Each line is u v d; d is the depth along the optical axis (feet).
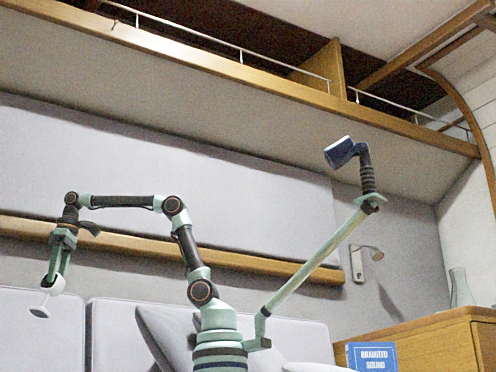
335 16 9.149
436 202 11.087
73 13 7.101
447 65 10.299
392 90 10.913
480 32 9.552
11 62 7.237
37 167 7.236
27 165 7.179
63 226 6.112
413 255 10.409
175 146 8.391
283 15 9.080
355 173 10.010
